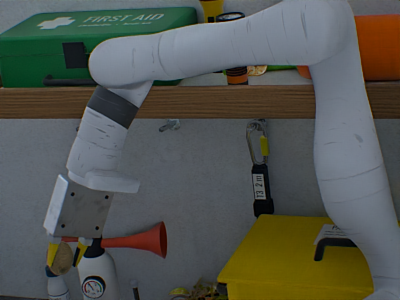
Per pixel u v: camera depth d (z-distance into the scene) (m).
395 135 1.734
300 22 1.229
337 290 1.517
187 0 1.764
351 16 1.278
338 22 1.246
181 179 1.910
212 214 1.917
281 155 1.821
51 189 2.019
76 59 1.669
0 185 2.058
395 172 1.760
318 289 1.528
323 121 1.309
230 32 1.297
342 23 1.254
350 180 1.278
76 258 1.537
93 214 1.508
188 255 1.971
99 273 1.912
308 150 1.799
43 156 1.994
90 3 1.829
